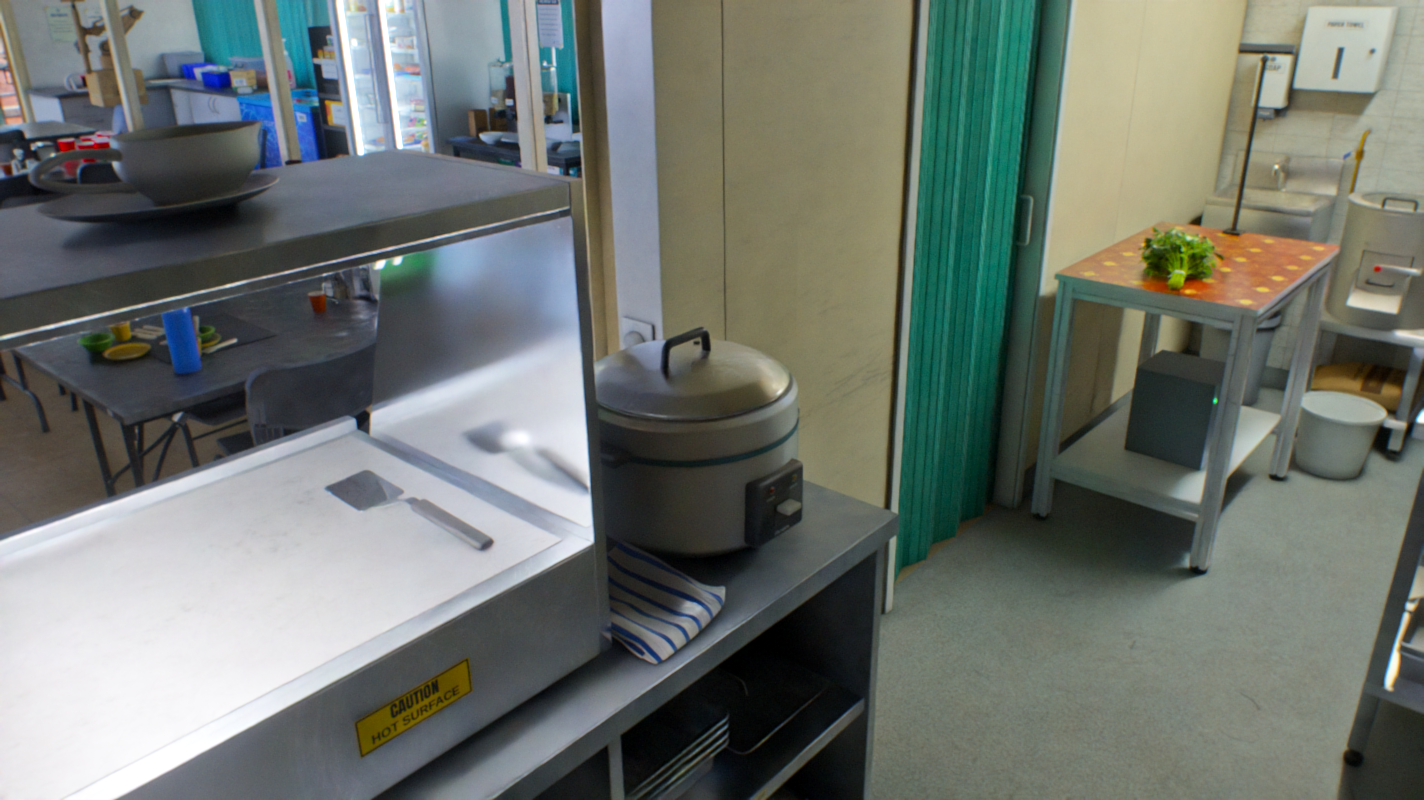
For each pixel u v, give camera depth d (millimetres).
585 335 1237
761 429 1567
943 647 2952
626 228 2025
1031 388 3522
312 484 1499
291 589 1247
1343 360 4441
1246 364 3024
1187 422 3399
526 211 1125
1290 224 4094
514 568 1285
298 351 3125
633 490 1579
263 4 6107
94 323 846
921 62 2511
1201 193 4443
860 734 2003
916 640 2985
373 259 1022
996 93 3003
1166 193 4108
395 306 1487
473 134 7041
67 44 9428
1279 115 4315
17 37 9132
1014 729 2635
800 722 1903
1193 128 4161
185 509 1436
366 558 1310
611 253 2141
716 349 1711
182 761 979
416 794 1201
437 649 1182
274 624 1181
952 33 2727
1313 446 3855
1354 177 4139
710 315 2165
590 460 1296
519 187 1133
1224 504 3695
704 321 2155
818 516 1786
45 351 3158
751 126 2116
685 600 1500
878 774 2496
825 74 2260
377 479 1494
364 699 1121
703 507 1572
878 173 2513
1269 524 3561
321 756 1097
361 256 1012
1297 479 3862
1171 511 3277
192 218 1015
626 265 2056
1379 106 4088
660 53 1877
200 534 1371
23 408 4669
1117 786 2449
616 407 1563
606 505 1628
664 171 1959
